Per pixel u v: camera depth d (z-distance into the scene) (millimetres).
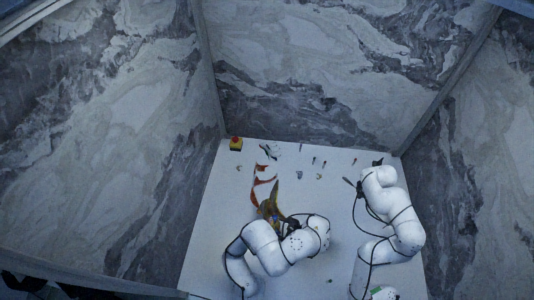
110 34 410
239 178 1208
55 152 320
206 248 973
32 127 272
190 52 807
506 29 576
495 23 621
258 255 585
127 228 537
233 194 1148
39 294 1198
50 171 311
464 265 681
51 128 308
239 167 1245
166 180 741
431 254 886
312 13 756
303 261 952
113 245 481
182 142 841
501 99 611
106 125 442
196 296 839
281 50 893
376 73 918
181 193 871
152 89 603
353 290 631
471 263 651
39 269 265
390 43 801
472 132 745
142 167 595
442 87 912
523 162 514
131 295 1381
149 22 534
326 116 1163
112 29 412
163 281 741
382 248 588
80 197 381
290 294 865
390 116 1104
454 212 793
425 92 953
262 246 583
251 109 1186
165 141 712
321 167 1266
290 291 873
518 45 534
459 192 783
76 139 364
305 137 1320
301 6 741
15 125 244
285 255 552
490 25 636
